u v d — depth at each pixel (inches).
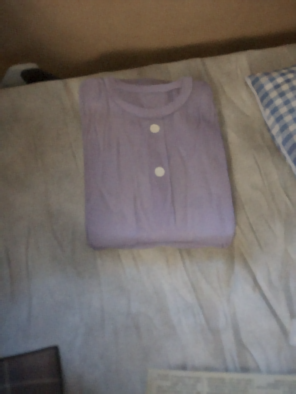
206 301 34.95
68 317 33.34
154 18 44.32
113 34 44.43
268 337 34.30
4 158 37.47
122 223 34.44
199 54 49.33
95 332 33.13
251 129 41.22
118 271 35.09
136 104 38.50
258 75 40.11
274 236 37.48
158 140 37.22
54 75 41.63
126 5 42.40
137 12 43.30
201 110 39.12
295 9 48.16
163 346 33.24
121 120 37.78
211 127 38.56
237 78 43.23
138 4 42.67
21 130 38.66
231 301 35.07
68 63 45.57
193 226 35.08
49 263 34.58
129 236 34.34
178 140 37.57
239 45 49.89
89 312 33.61
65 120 39.31
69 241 35.51
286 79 39.04
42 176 37.30
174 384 31.88
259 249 36.98
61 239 35.45
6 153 37.68
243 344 33.96
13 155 37.59
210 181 36.58
